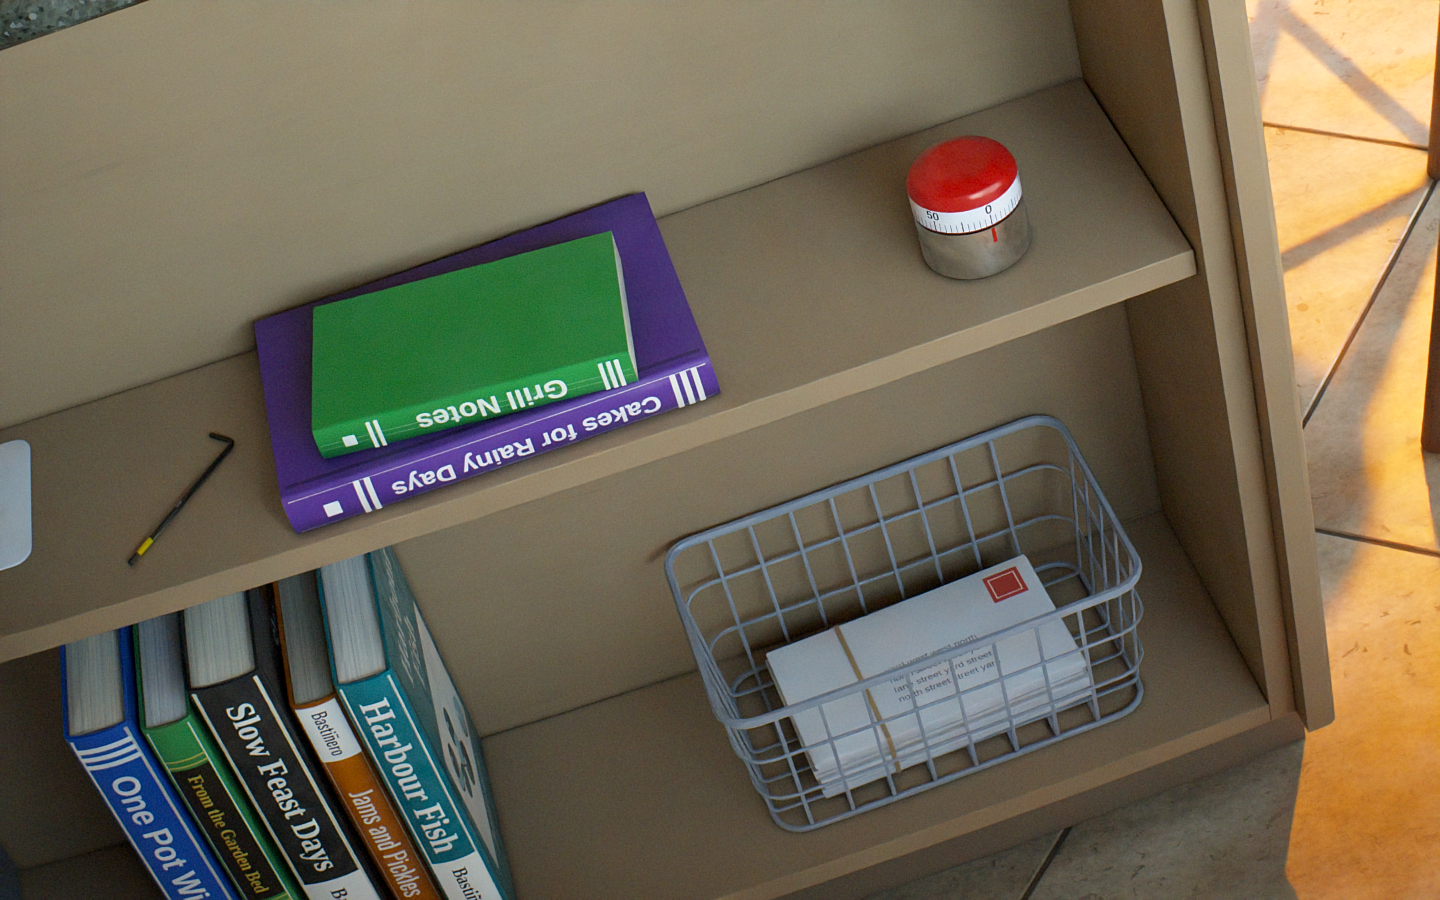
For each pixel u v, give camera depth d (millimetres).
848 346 1403
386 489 1361
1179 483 1669
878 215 1495
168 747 1409
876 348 1396
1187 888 1620
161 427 1471
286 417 1410
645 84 1493
